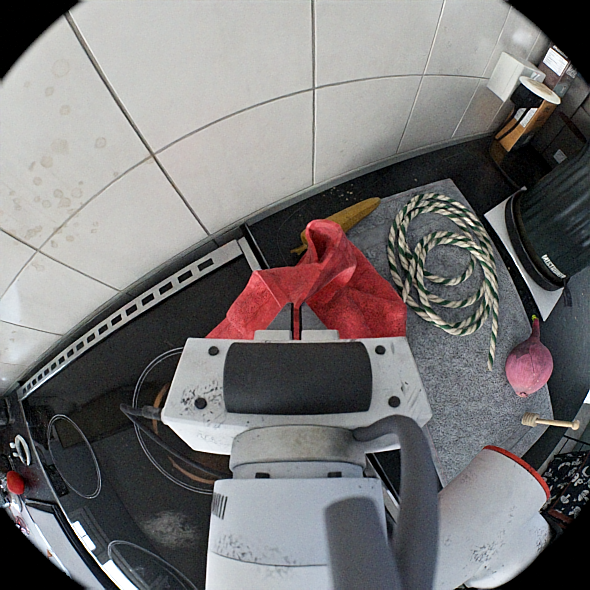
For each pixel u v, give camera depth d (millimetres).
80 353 272
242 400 103
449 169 345
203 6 72
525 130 286
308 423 102
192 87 131
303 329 167
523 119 270
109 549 179
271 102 177
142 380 266
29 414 249
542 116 248
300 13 100
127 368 271
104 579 147
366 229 315
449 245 304
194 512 217
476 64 176
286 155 251
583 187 136
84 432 246
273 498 65
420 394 110
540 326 265
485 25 105
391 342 139
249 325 252
